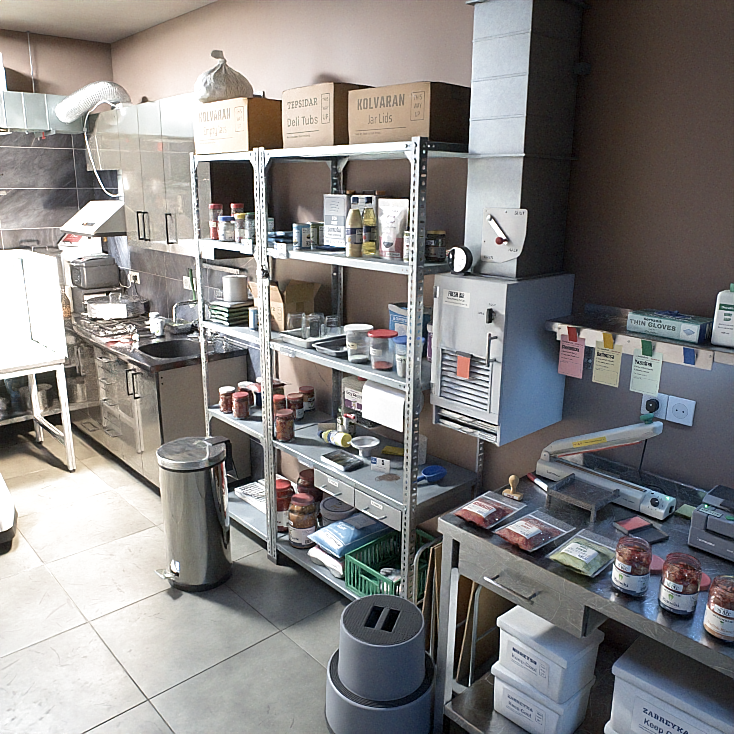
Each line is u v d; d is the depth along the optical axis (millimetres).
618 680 1710
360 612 2253
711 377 1995
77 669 2529
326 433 3032
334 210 2928
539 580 1721
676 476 2132
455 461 2862
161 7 3726
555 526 1872
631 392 2199
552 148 2104
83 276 4868
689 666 1701
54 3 3621
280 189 3459
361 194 3007
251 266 3778
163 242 3833
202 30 3752
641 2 1949
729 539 1716
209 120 2992
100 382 4282
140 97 4467
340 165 3038
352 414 2831
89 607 2910
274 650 2656
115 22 4065
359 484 2652
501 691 2054
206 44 3746
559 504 2055
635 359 1903
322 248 2790
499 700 2069
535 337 2187
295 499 3168
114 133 4083
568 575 1675
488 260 2172
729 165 1852
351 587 2845
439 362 2281
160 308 4778
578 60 2106
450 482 2663
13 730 2231
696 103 1887
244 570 3214
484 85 2067
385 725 2112
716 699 1586
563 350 2076
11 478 4186
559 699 1892
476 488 2722
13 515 3470
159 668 2545
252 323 3161
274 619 2850
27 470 4308
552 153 2110
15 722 2265
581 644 1903
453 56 2494
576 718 1989
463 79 2479
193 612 2889
